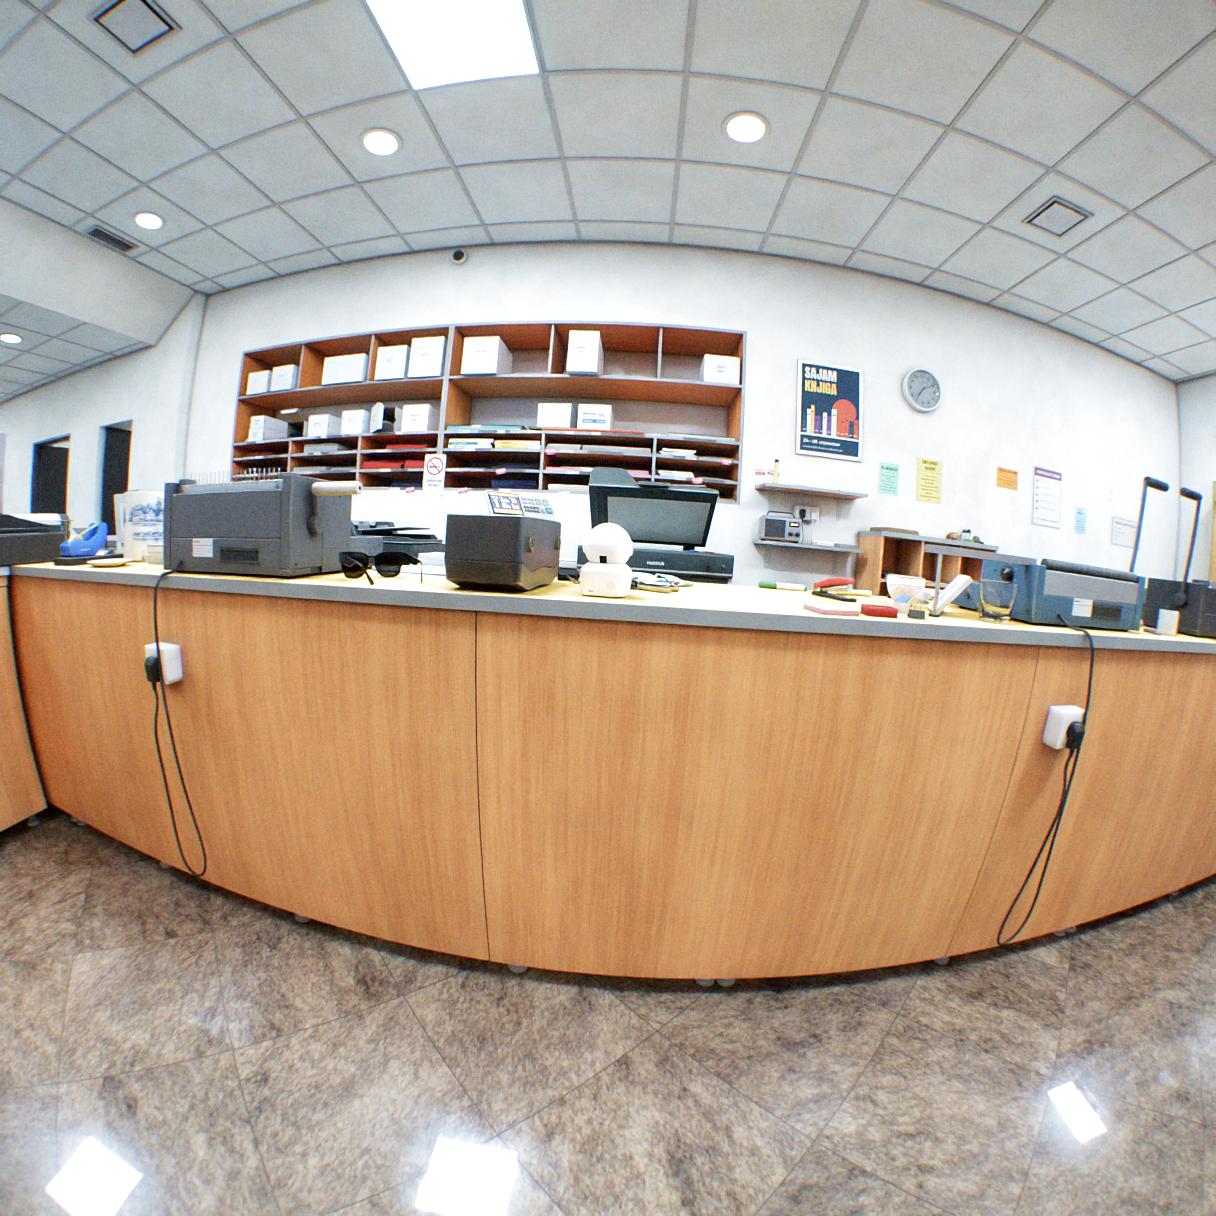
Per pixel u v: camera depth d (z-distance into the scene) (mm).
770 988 954
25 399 2944
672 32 1148
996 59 883
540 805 877
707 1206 449
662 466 3364
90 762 942
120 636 879
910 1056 702
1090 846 859
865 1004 870
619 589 874
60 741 944
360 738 875
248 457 3083
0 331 1721
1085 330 2556
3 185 867
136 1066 446
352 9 895
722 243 2717
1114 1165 289
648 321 2878
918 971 945
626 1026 851
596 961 926
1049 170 1319
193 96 1040
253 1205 310
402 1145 510
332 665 858
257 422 3049
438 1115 587
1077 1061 548
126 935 735
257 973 797
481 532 835
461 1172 484
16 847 795
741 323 2855
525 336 3128
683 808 867
